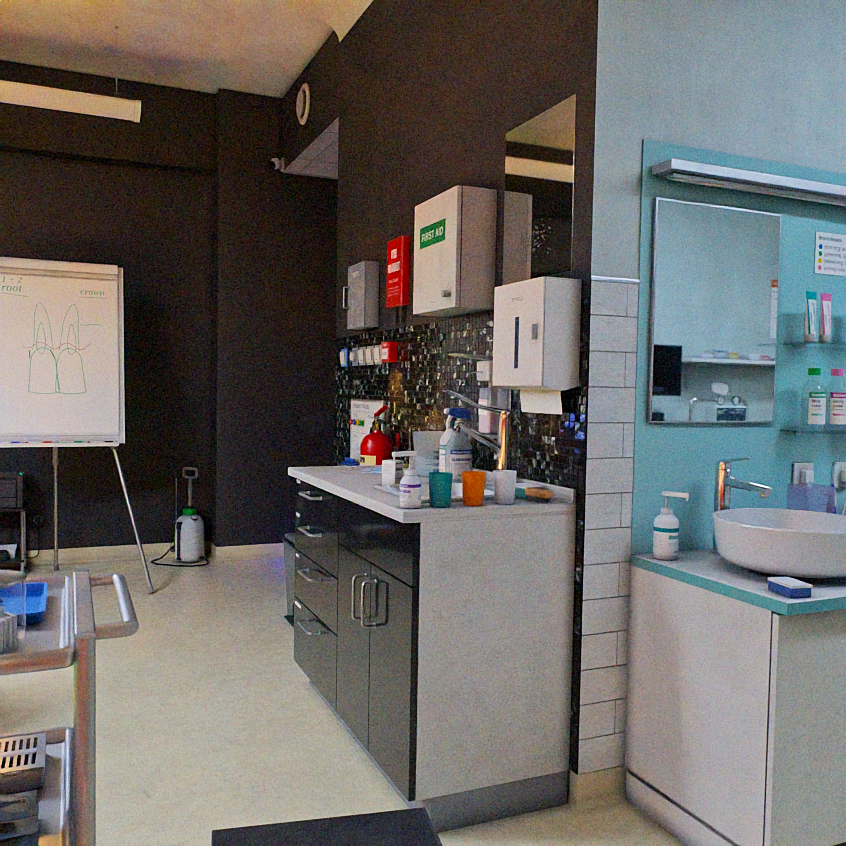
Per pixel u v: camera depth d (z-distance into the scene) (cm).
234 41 456.5
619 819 224.5
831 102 256.1
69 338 459.5
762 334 246.6
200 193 551.3
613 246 225.5
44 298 457.9
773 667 185.8
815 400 245.6
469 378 290.3
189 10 419.7
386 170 366.7
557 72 238.2
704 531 242.9
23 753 124.4
